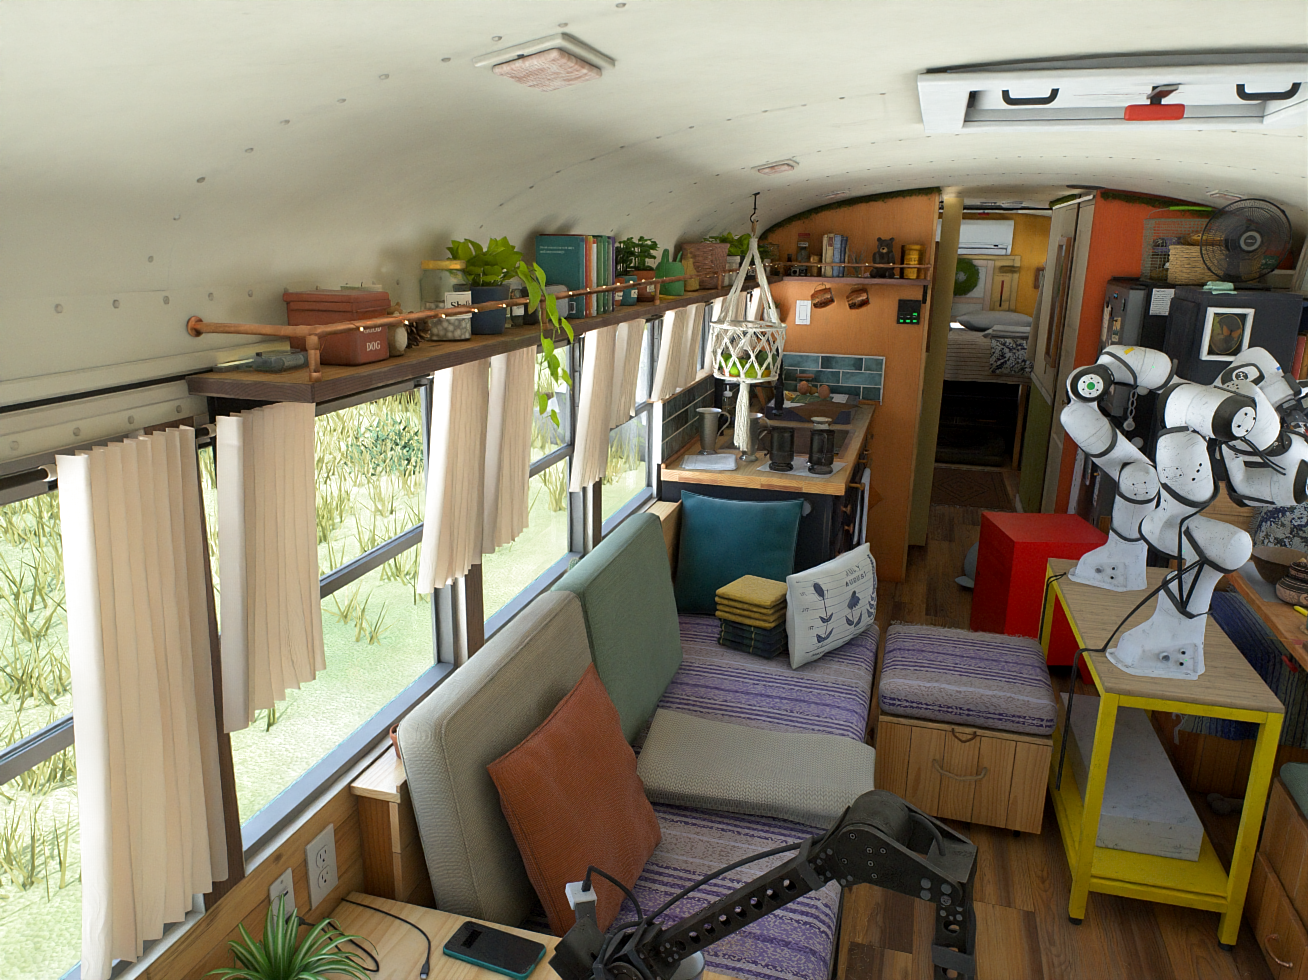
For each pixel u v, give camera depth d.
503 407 1.929
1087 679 3.802
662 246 3.123
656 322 3.300
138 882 1.124
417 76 0.994
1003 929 2.445
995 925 2.459
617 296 2.370
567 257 2.042
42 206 0.920
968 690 2.714
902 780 2.815
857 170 3.041
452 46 0.922
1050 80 1.329
